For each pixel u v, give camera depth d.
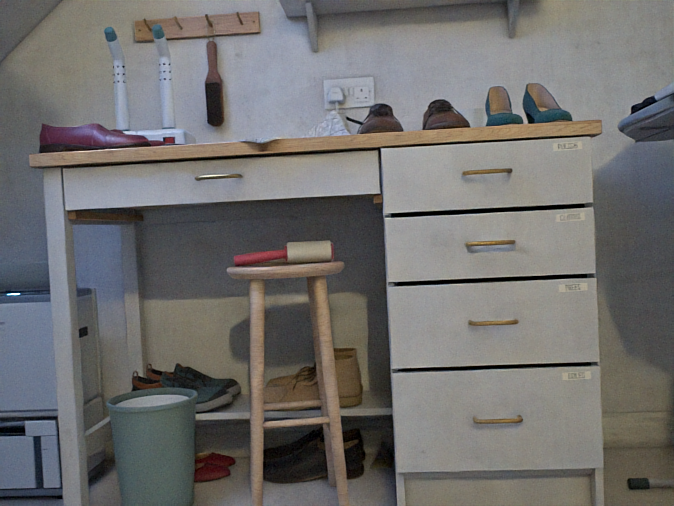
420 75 2.114
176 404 1.720
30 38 2.202
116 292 2.209
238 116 2.160
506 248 1.582
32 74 2.206
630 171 2.076
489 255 1.585
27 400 1.872
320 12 2.105
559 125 1.562
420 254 1.597
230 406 2.007
